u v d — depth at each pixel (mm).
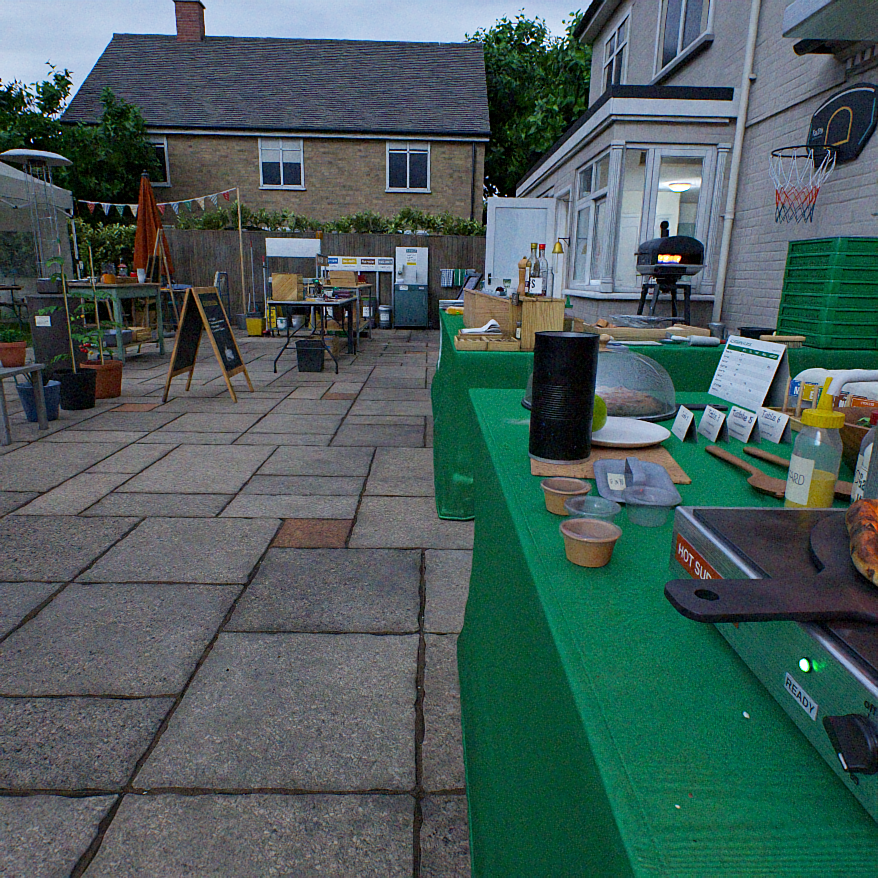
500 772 920
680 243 5165
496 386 2555
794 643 406
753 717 432
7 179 8967
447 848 1173
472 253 12300
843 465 1036
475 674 1351
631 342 2948
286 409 4916
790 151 4954
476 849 1048
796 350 2834
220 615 1951
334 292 7680
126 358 7563
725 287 6007
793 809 357
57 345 5953
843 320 2830
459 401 2605
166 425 4333
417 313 12087
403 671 1693
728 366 1612
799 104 4840
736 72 5793
